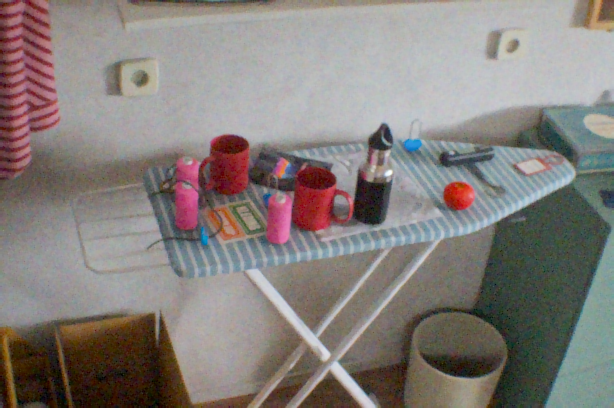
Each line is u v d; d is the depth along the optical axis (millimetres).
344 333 2483
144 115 1865
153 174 1832
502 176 1948
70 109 1794
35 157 1827
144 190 1975
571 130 2115
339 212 1780
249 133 1986
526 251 2298
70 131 1823
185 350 2308
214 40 1821
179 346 2292
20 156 1583
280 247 1672
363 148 1990
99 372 2249
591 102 2304
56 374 2202
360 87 2018
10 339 2023
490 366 2465
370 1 1669
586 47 2185
